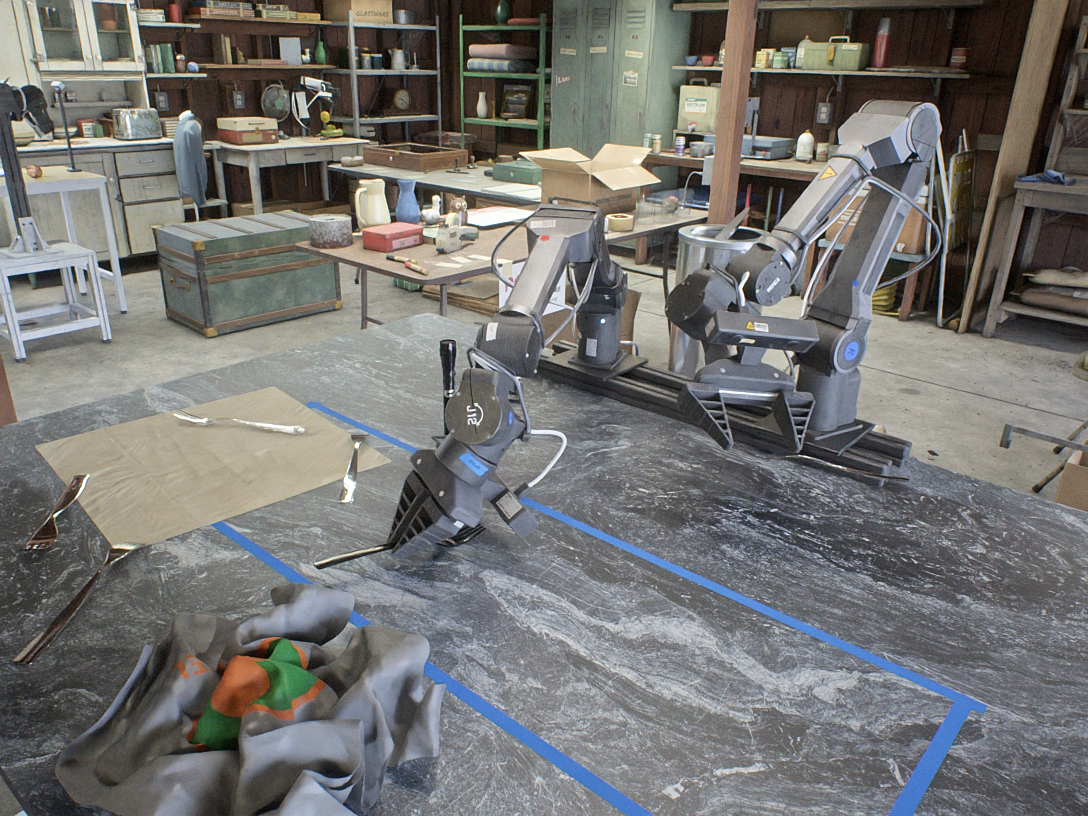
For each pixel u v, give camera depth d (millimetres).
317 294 4750
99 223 5307
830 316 1104
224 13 5889
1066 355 4395
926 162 1037
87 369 3907
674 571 894
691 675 744
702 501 1037
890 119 1006
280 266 4522
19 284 5263
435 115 7867
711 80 5988
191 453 1128
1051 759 662
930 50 5035
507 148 7227
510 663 754
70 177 4390
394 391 1352
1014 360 4303
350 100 7200
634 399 1310
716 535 964
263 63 6196
